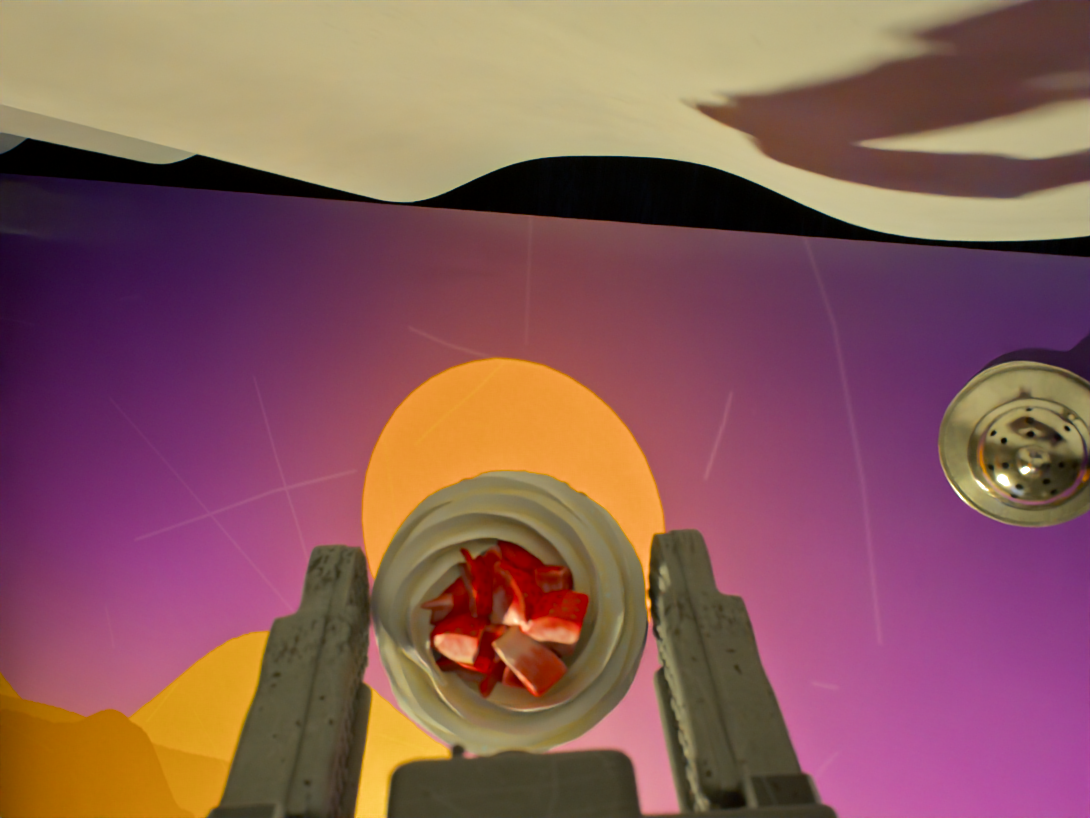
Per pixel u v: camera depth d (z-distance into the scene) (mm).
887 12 121
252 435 533
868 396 388
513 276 455
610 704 213
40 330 605
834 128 195
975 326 369
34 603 624
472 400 470
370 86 313
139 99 295
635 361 431
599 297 437
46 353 604
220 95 305
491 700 210
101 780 606
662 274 423
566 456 449
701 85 185
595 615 206
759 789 149
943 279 373
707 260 413
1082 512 288
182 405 555
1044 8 116
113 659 595
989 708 376
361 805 516
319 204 503
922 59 140
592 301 438
